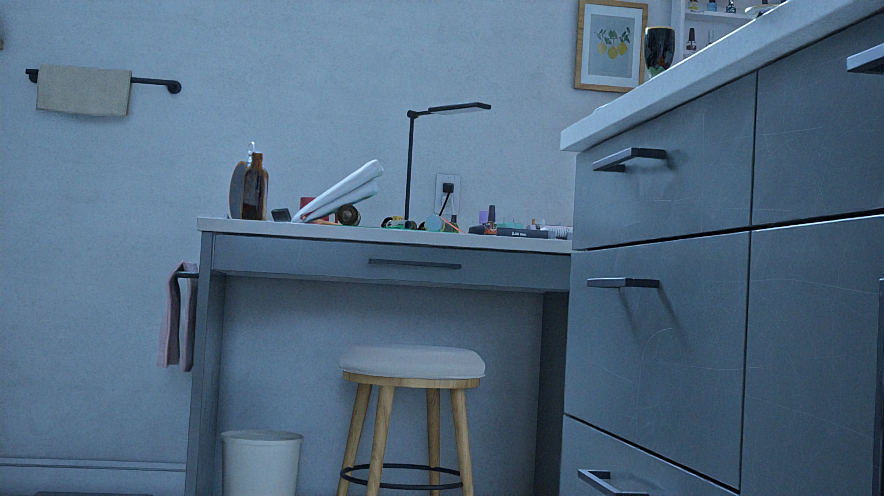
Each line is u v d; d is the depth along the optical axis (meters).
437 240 2.506
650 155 1.240
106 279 3.038
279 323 3.100
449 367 2.476
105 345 3.031
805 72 0.908
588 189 1.558
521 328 3.197
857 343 0.799
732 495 1.001
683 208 1.173
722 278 1.055
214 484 3.057
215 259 2.454
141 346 3.044
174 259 3.066
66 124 3.039
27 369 2.999
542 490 3.071
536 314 3.205
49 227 3.022
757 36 0.948
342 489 2.671
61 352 3.013
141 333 3.045
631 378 1.313
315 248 2.486
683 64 1.128
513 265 2.549
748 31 0.968
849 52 0.837
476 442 3.166
